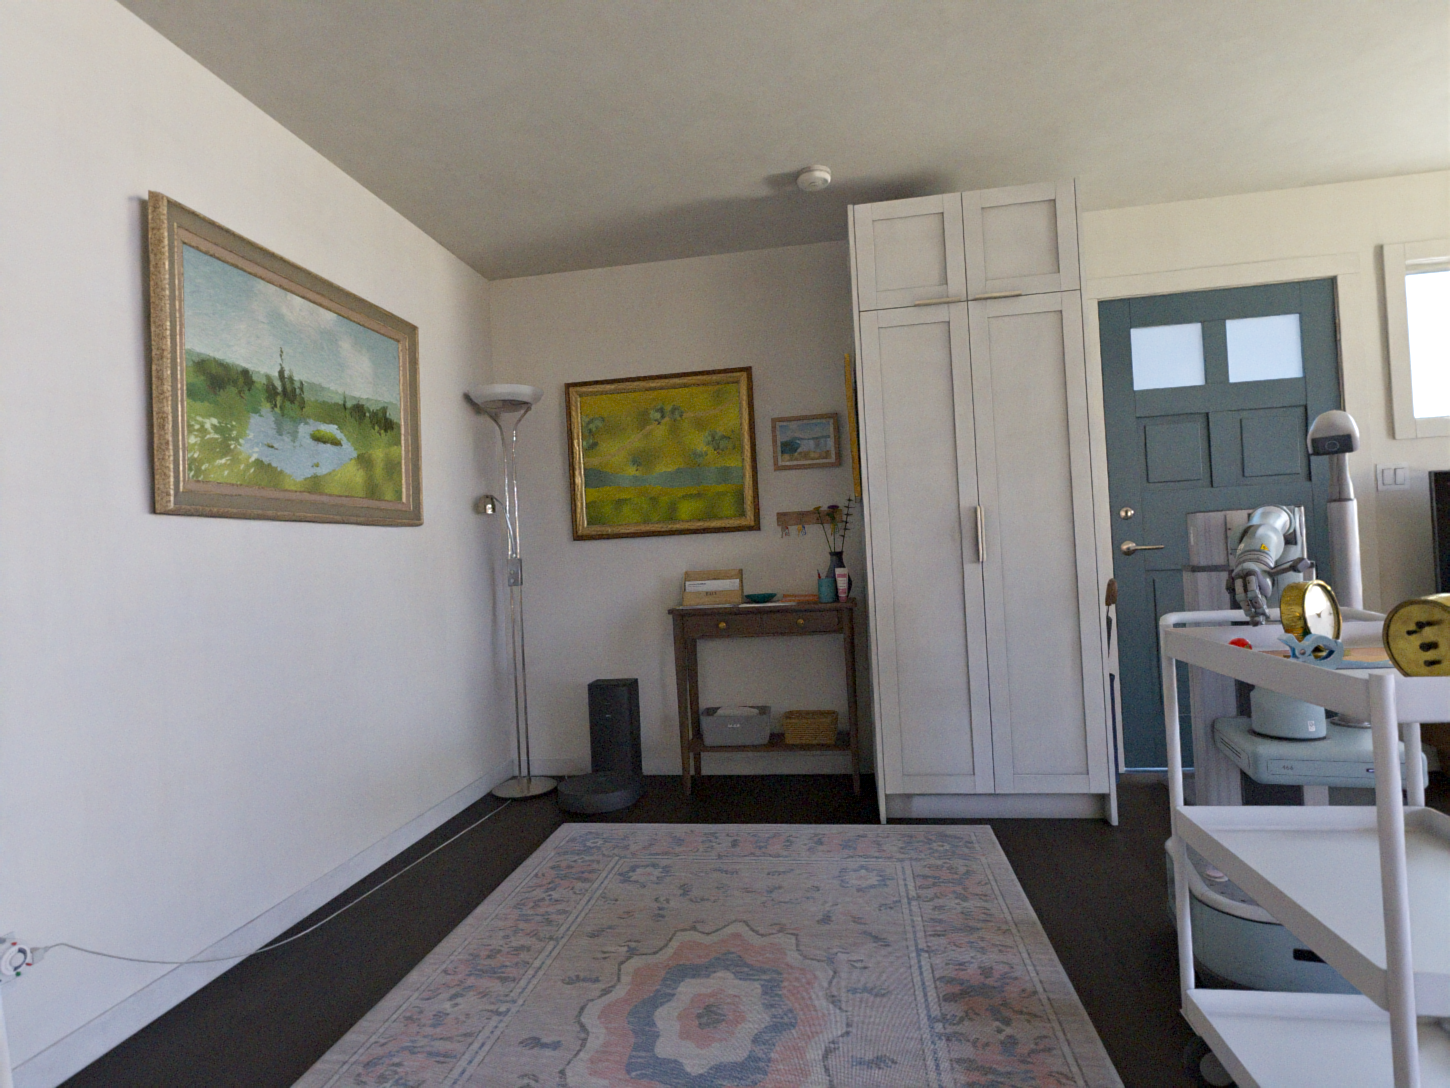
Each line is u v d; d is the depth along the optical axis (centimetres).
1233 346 320.3
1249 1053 127.4
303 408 232.3
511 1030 165.0
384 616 274.3
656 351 358.3
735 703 351.4
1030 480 271.1
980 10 200.6
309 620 236.1
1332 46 223.3
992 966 180.2
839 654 344.0
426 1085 148.7
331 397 245.2
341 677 249.5
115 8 181.9
